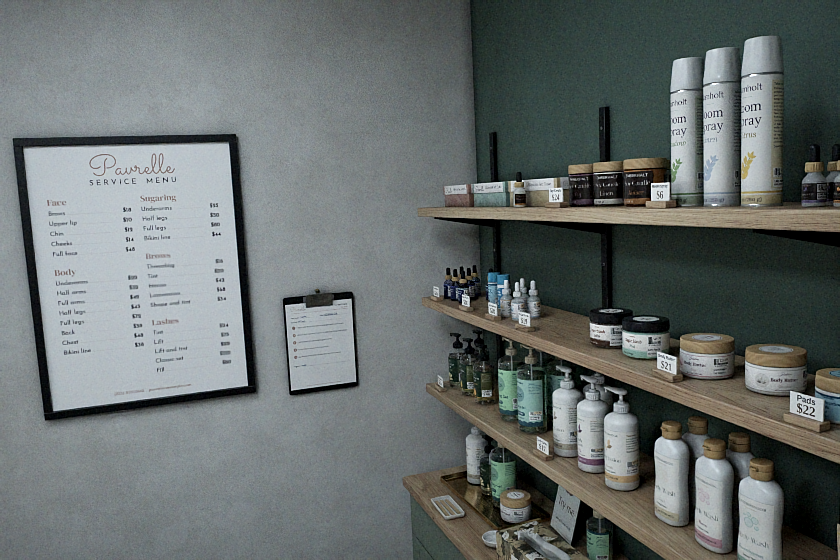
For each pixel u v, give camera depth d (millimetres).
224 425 2168
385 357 2332
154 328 2059
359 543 2365
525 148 2049
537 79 1950
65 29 1910
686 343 1171
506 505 1936
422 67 2278
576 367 1888
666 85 1458
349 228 2246
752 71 992
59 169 1930
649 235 1554
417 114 2288
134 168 1997
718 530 1142
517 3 2018
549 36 1872
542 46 1910
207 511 2176
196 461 2149
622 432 1390
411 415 2385
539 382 1745
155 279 2047
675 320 1496
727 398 1051
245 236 2135
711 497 1146
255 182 2129
